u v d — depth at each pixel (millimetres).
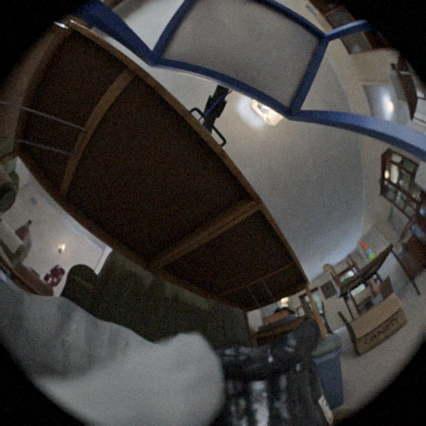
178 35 169
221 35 175
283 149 1978
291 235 3109
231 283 760
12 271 159
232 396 104
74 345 102
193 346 53
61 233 2370
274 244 579
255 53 207
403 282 1087
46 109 188
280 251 612
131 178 385
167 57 209
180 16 118
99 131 290
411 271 787
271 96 280
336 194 2477
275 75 242
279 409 59
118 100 250
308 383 92
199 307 792
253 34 167
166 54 203
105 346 134
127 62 168
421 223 579
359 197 2534
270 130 1811
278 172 2209
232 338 801
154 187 407
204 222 491
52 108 197
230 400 96
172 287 743
